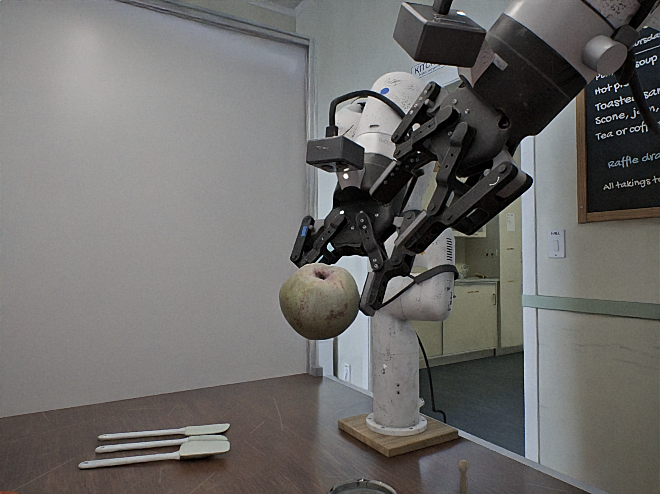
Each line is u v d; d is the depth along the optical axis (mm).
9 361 1073
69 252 1140
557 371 1895
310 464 815
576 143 1813
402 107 516
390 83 533
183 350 1273
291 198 1451
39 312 1105
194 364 1287
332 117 455
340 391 1258
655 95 1590
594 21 272
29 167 1102
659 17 323
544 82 291
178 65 1284
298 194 1464
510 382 4226
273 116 1427
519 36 289
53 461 832
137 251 1219
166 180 1261
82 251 1154
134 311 1212
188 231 1287
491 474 775
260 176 1400
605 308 1719
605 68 274
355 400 1179
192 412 1092
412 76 538
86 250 1159
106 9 1195
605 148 1729
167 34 1271
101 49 1187
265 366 1394
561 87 294
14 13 1094
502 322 5323
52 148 1127
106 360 1176
